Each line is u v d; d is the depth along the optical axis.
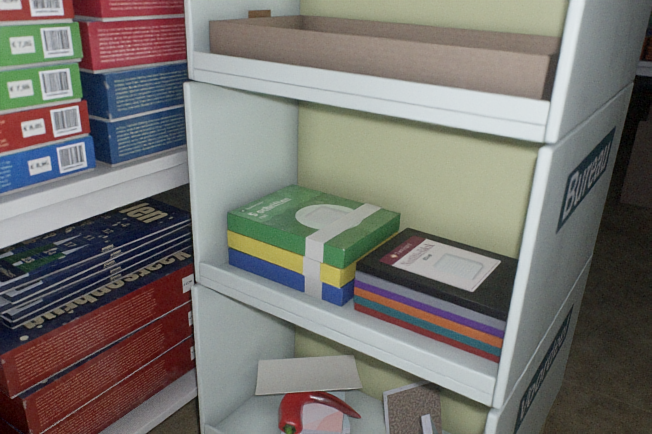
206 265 0.858
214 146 0.831
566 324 0.963
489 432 0.651
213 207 0.862
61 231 0.952
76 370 0.859
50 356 0.824
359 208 0.904
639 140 2.473
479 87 0.575
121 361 0.933
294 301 0.776
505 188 0.815
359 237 0.806
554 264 0.701
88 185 0.710
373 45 0.626
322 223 0.846
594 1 0.517
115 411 0.954
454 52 0.578
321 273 0.802
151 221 1.002
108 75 0.702
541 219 0.564
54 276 0.844
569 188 0.652
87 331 0.866
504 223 0.832
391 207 0.932
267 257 0.855
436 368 0.677
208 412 0.980
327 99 0.657
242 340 1.011
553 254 0.676
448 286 0.724
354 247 0.790
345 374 1.021
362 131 0.918
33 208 0.657
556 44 0.709
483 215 0.847
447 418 1.003
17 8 0.605
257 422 1.018
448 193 0.868
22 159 0.653
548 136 0.534
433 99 0.585
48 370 0.827
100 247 0.904
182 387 1.051
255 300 0.820
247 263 0.883
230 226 0.878
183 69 0.802
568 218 0.702
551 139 0.533
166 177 0.823
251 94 0.869
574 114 0.570
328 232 0.817
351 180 0.960
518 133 0.548
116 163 0.751
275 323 1.087
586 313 1.714
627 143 3.546
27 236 0.668
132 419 0.973
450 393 0.983
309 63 0.679
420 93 0.591
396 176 0.909
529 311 0.637
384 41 0.617
